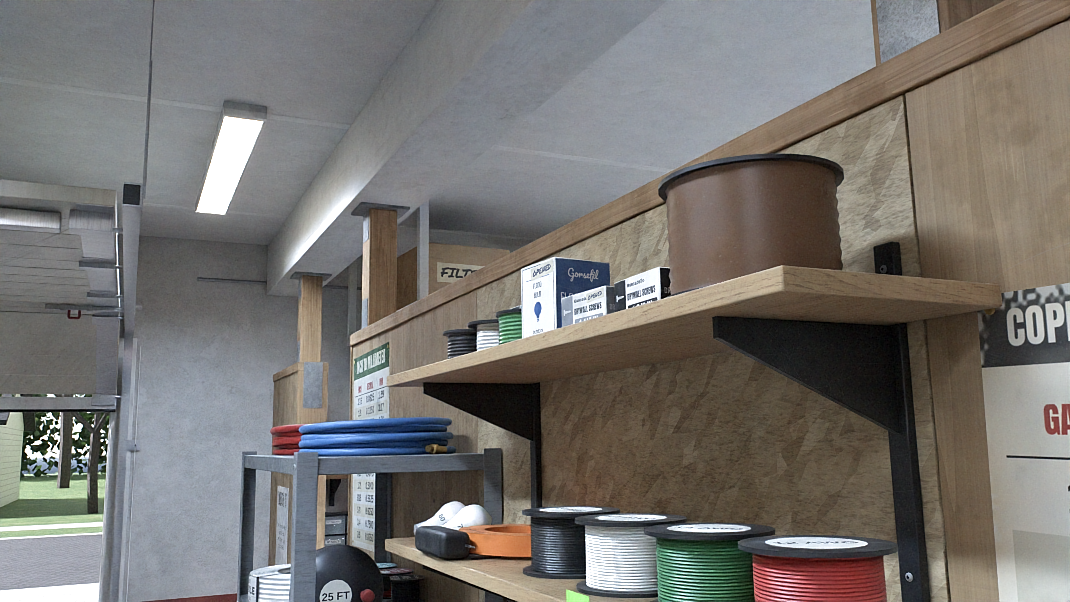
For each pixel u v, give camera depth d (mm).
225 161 2988
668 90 2566
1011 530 699
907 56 813
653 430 1184
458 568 1160
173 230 4105
